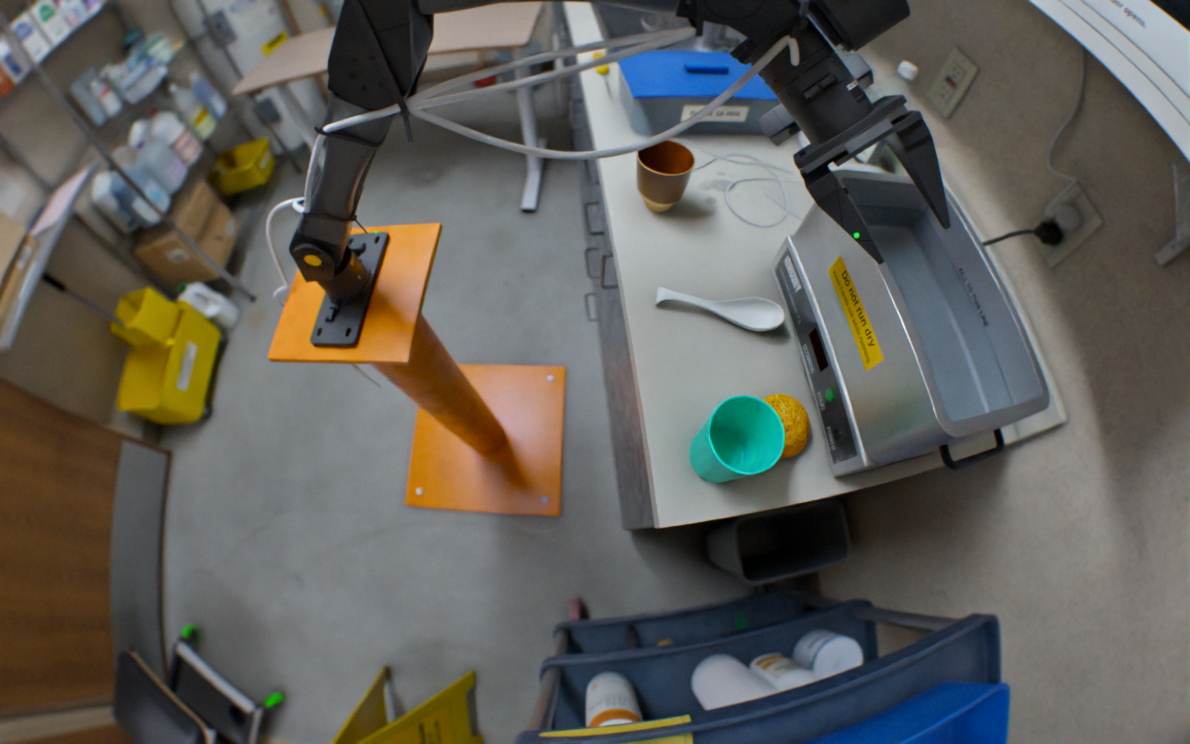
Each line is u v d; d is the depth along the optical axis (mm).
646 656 691
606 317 1062
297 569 1164
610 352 1045
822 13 217
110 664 669
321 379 1457
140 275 1273
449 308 1575
